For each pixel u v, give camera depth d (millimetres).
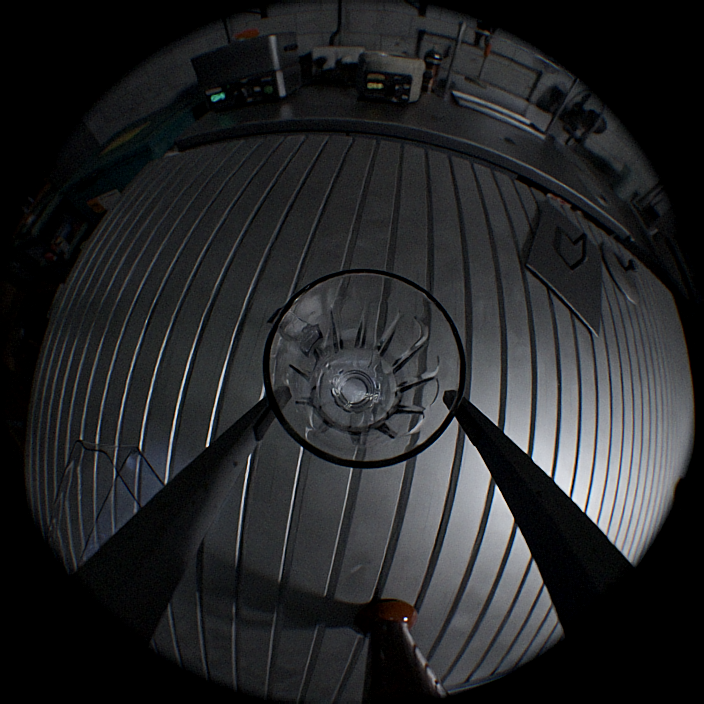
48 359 222
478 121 410
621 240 385
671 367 235
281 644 134
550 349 239
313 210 289
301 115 370
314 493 197
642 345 248
